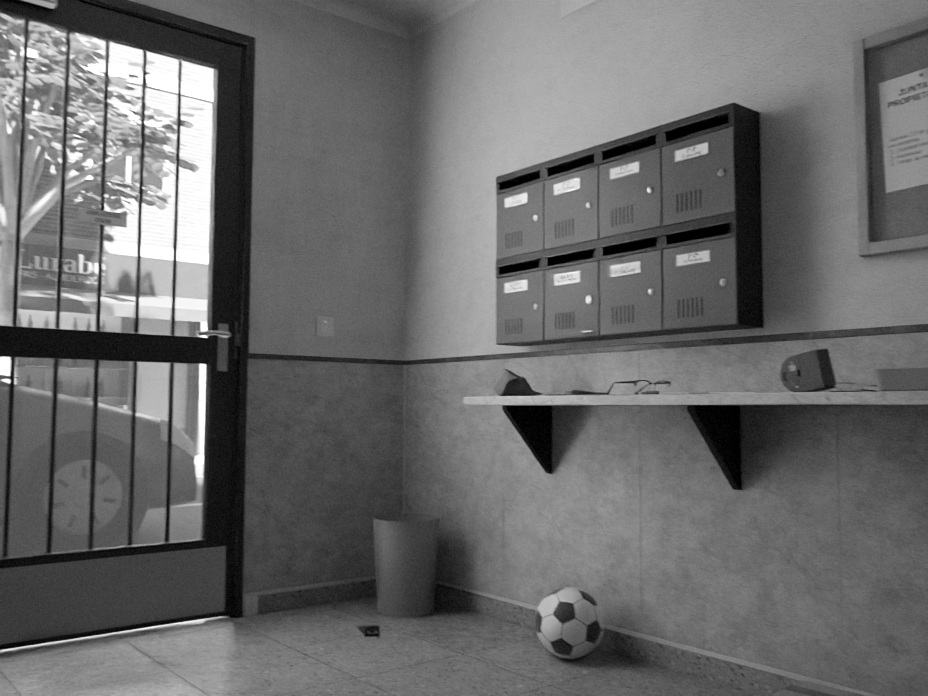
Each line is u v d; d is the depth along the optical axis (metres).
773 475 2.371
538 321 2.946
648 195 2.598
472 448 3.385
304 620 3.186
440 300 3.597
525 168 3.034
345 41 3.662
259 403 3.327
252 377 3.315
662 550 2.650
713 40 2.595
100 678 2.492
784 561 2.334
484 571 3.294
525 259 3.012
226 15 3.325
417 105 3.794
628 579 2.748
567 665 2.642
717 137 2.416
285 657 2.712
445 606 3.424
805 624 2.278
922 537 2.060
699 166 2.459
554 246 2.902
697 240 2.452
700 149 2.456
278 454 3.367
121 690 2.388
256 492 3.301
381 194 3.740
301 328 3.461
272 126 3.425
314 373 3.485
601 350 2.877
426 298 3.675
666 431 2.660
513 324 3.044
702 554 2.537
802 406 2.314
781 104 2.408
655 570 2.667
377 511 3.642
